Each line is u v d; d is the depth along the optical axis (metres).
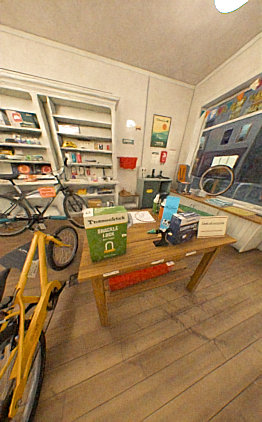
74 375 0.564
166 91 2.141
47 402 0.498
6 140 1.696
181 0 1.092
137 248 0.550
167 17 1.219
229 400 0.516
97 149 2.059
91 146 2.196
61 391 0.523
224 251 1.453
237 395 0.530
